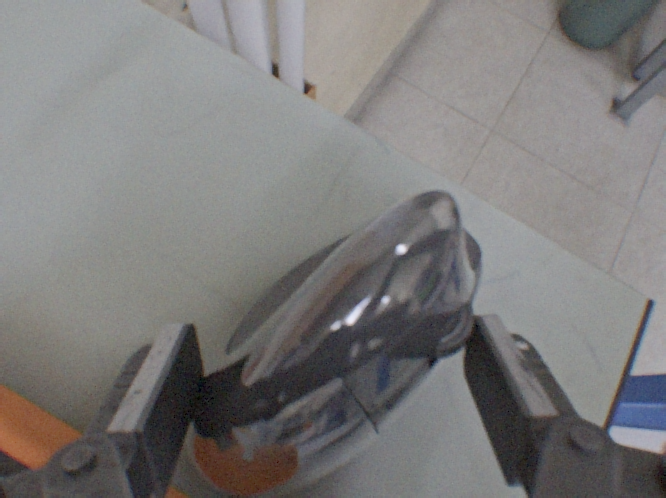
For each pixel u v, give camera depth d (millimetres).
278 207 169
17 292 149
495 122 1245
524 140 1236
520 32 1369
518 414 89
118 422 84
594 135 1267
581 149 1246
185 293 155
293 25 382
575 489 70
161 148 172
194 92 182
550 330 164
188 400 110
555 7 1422
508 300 166
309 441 96
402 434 147
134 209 163
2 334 144
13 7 187
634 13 1220
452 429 149
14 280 150
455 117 1237
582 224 1166
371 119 1206
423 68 1282
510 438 93
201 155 173
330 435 97
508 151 1218
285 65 429
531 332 163
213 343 150
